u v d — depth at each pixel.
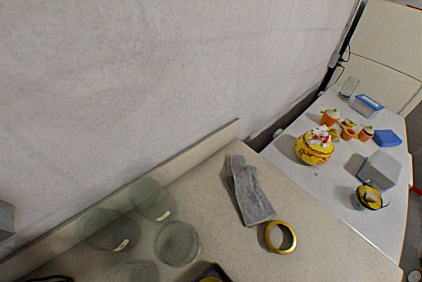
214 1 0.197
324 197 0.388
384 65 0.711
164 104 0.253
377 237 0.294
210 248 0.286
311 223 0.315
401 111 0.730
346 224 0.305
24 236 0.181
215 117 0.381
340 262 0.250
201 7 0.191
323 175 0.440
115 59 0.162
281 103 0.686
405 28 0.537
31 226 0.185
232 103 0.397
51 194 0.189
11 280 0.179
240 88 0.381
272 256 0.272
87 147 0.197
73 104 0.156
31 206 0.173
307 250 0.275
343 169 0.453
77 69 0.140
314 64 0.713
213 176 0.412
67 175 0.195
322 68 0.891
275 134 0.620
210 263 0.266
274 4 0.277
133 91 0.202
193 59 0.238
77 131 0.176
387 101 0.776
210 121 0.377
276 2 0.277
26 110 0.123
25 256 0.186
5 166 0.127
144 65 0.191
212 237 0.302
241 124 0.513
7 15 0.076
